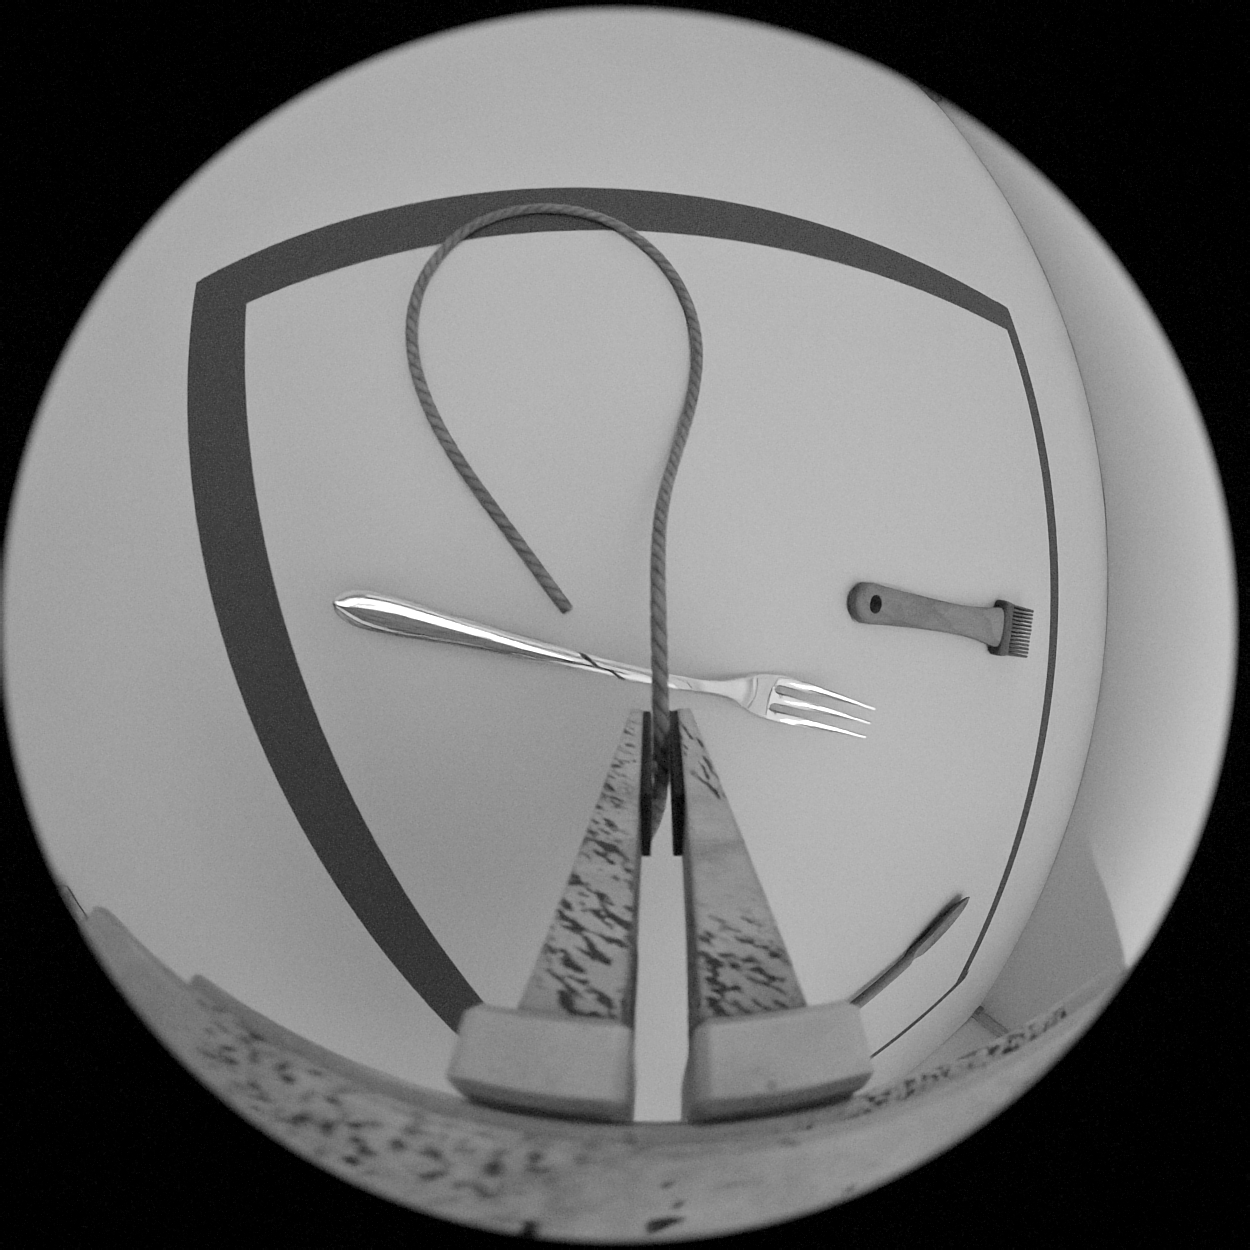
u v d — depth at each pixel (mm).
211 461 102
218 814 115
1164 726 268
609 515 147
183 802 109
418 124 94
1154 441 224
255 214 83
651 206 132
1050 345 258
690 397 145
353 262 105
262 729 119
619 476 146
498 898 153
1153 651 289
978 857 287
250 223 84
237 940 118
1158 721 280
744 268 148
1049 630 273
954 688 222
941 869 261
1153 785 277
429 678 136
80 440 73
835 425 171
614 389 141
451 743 141
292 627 120
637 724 104
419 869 142
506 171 113
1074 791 410
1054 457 257
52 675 79
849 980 250
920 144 181
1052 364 258
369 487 122
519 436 134
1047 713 296
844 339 168
